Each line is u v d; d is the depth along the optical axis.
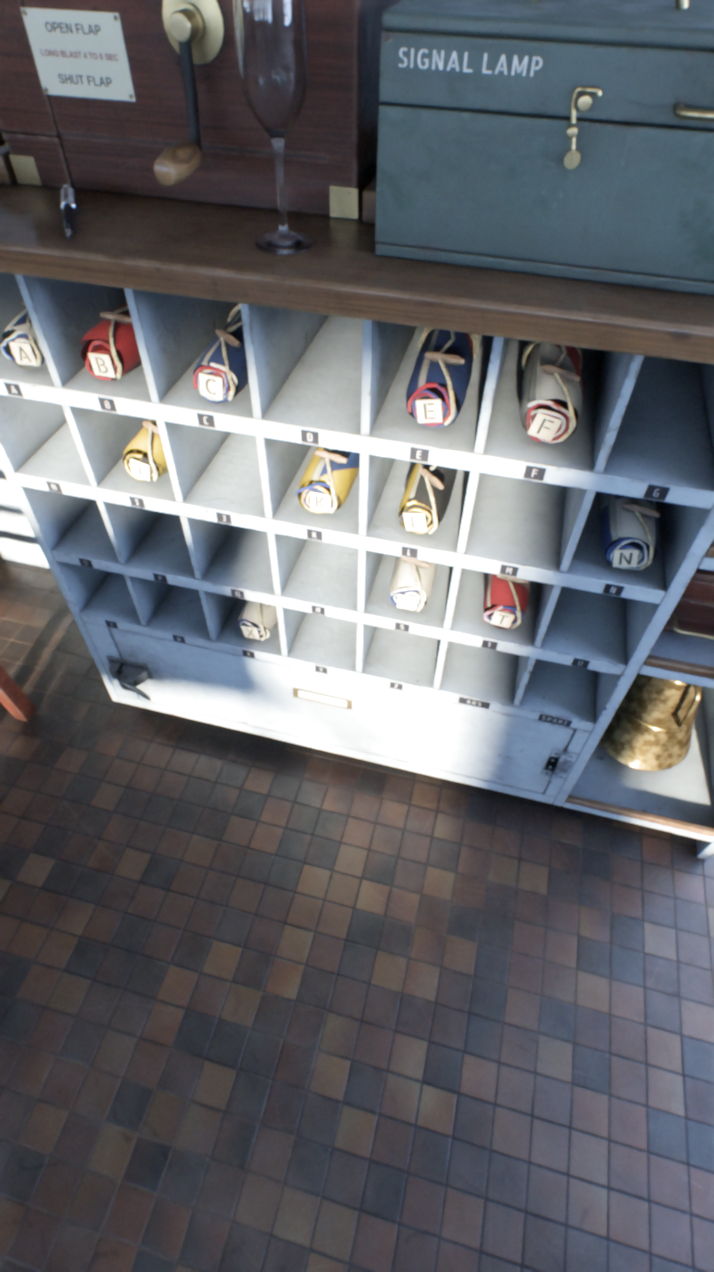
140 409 0.782
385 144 0.570
